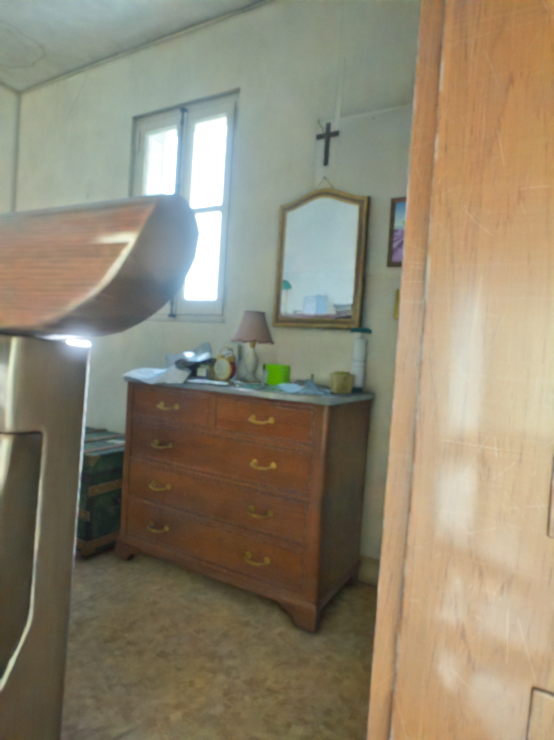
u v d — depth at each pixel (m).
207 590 1.932
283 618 1.762
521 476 0.305
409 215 0.363
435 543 0.332
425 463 0.335
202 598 1.867
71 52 2.873
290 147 2.289
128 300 0.227
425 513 0.335
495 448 0.313
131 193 2.865
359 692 1.391
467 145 0.321
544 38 0.297
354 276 2.099
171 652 1.521
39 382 0.250
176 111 2.689
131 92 2.826
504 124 0.309
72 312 0.214
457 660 0.324
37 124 3.286
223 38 2.488
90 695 1.308
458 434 0.324
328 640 1.642
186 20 2.531
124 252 0.202
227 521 1.882
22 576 0.248
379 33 2.067
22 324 0.221
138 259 0.209
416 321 0.361
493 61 0.312
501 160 0.310
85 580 1.946
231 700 1.327
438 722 0.330
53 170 3.195
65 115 3.134
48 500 0.261
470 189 0.320
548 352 0.297
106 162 2.934
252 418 1.807
